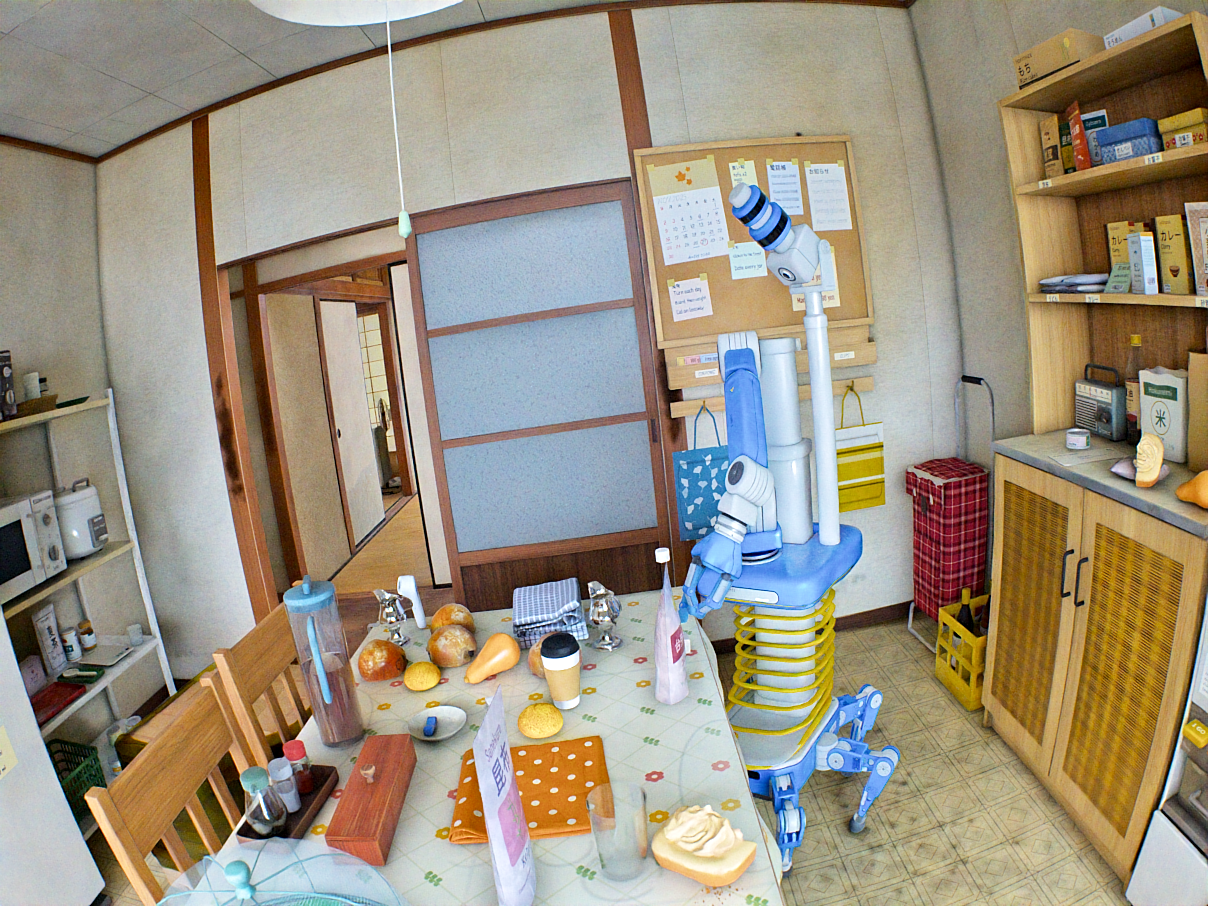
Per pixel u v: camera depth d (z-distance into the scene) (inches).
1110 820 41.31
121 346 105.19
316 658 38.93
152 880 27.18
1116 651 43.85
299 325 175.05
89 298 100.24
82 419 97.32
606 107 97.17
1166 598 36.97
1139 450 42.57
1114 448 54.20
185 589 111.25
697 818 28.49
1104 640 45.90
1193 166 35.68
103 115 84.29
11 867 41.83
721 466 101.95
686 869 26.93
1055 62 49.26
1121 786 40.54
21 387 81.14
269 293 153.26
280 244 101.80
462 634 53.33
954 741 71.07
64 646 80.74
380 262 148.31
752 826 29.89
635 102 96.86
